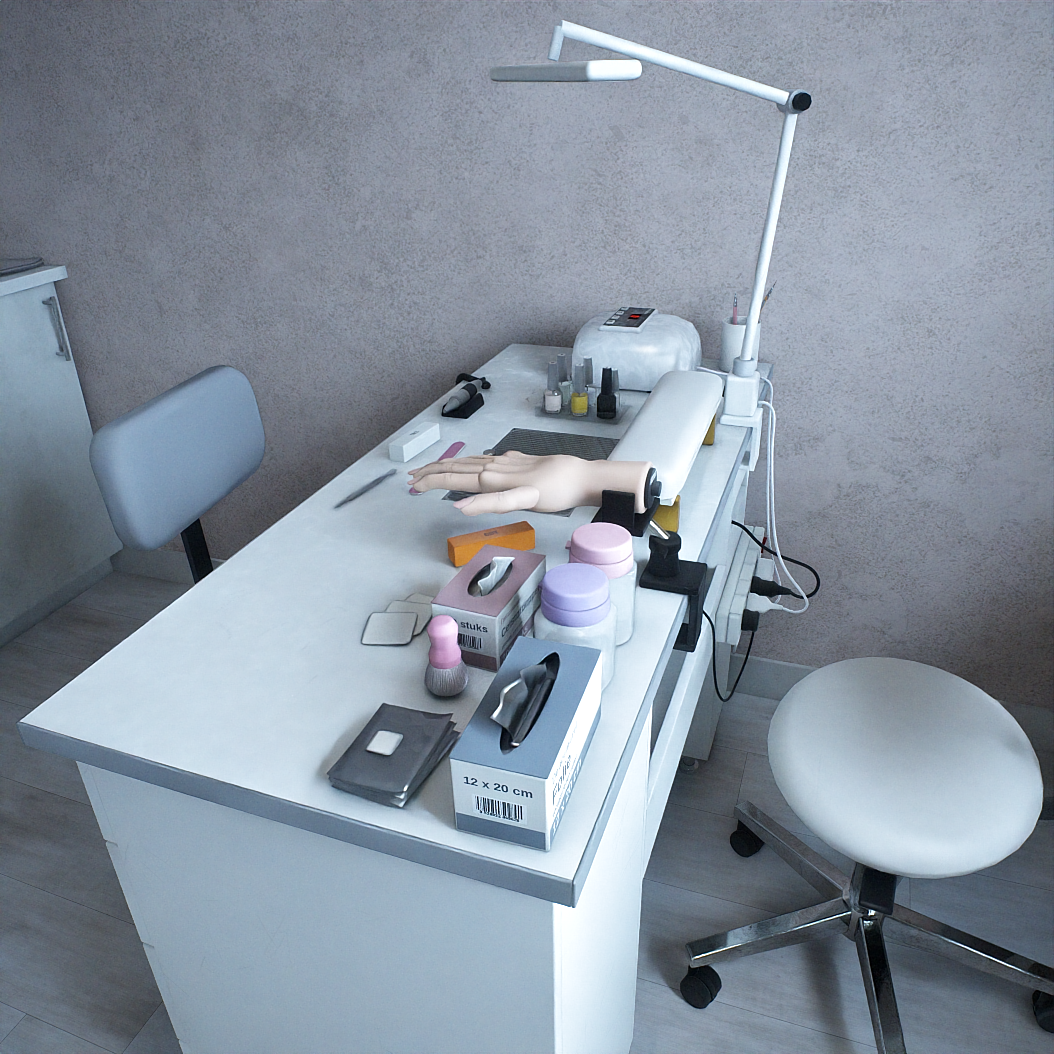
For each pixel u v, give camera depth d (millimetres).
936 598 1725
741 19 1402
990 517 1617
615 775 673
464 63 1586
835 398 1622
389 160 1719
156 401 1307
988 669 1752
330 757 699
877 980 1216
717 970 1369
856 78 1383
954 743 1149
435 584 931
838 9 1349
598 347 1453
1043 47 1278
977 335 1488
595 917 800
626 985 1070
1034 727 1760
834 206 1478
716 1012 1307
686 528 1026
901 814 1046
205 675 800
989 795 1067
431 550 997
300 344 1987
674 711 1165
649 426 1056
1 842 1640
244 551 1008
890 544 1709
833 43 1372
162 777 701
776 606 1485
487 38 1552
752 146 1481
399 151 1703
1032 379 1488
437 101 1634
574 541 796
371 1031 812
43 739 741
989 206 1396
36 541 2198
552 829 607
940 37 1319
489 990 714
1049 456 1533
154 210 1964
